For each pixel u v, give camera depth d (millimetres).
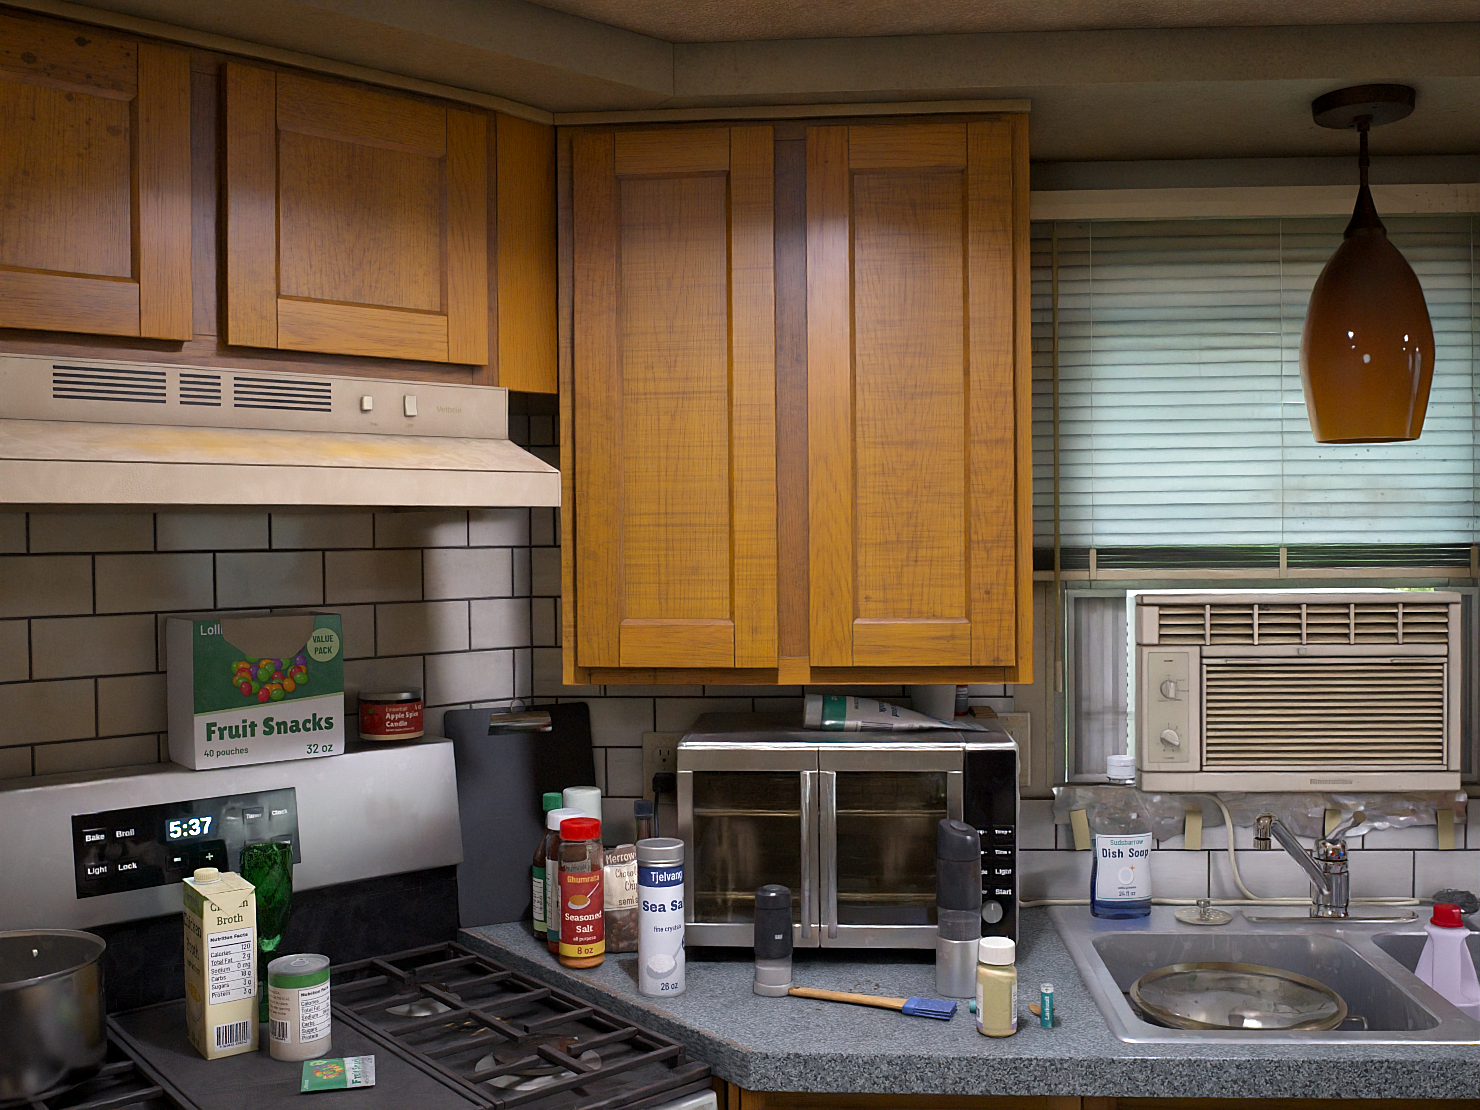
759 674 1827
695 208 1800
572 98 1760
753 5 1633
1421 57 1686
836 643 1797
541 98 1758
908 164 1779
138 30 1455
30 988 1367
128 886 1642
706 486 1806
